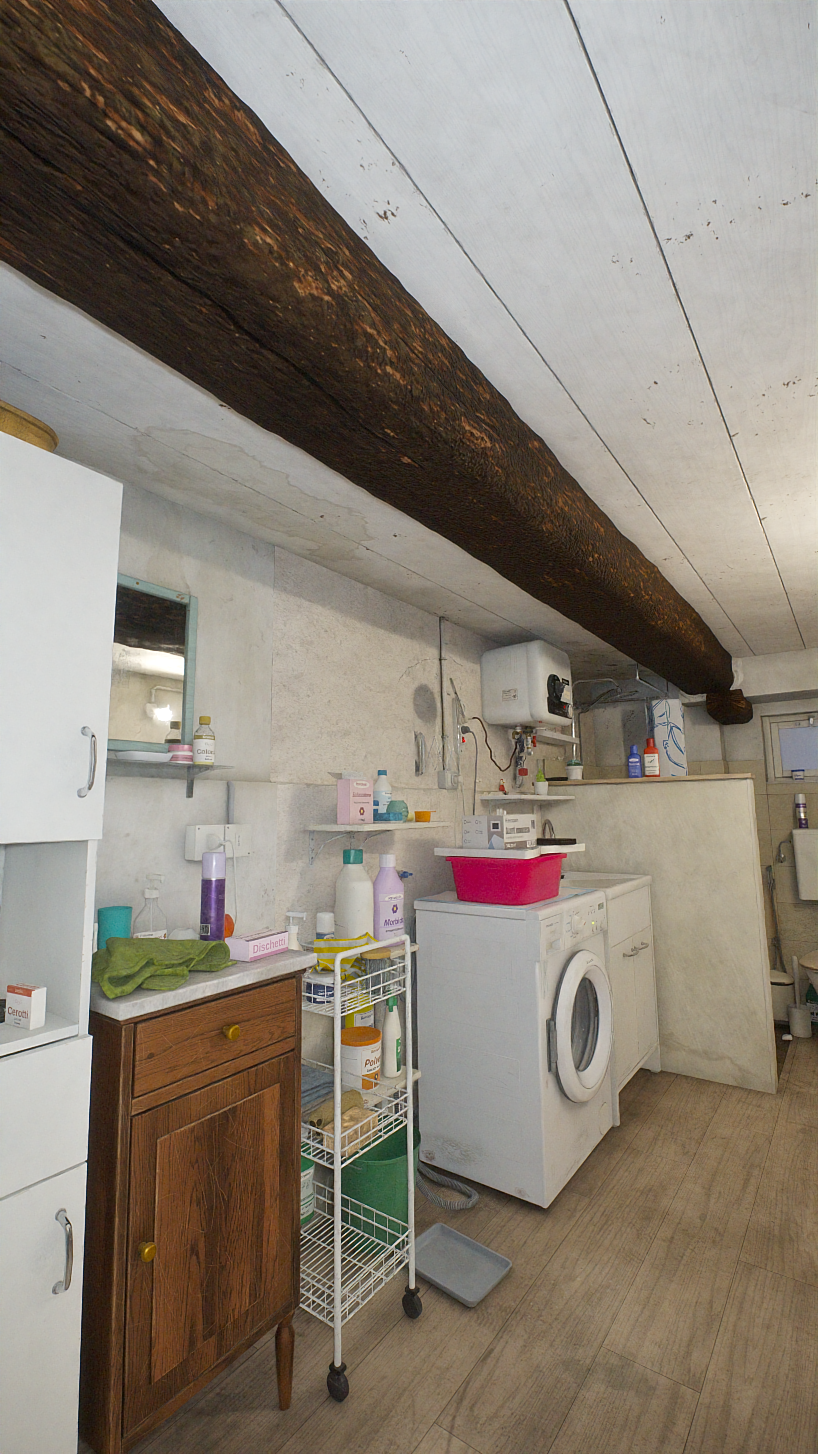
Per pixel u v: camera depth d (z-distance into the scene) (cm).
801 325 104.2
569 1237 165.4
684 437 136.3
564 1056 184.5
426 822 195.2
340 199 81.8
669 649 250.1
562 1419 114.4
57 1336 87.4
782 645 314.9
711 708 343.0
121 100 57.3
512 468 124.1
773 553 200.0
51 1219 88.6
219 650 169.3
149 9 60.0
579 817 307.0
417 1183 177.9
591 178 79.2
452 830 250.0
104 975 98.9
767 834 351.6
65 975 100.3
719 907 265.8
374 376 91.6
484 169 78.0
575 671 369.7
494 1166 185.6
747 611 259.2
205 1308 104.0
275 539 185.5
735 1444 108.5
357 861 178.3
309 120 72.0
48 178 60.9
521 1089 183.3
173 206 64.7
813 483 156.3
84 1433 93.6
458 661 272.9
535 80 68.0
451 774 251.7
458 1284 148.9
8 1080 86.1
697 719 368.3
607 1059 209.4
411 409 99.9
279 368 88.0
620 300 98.9
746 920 259.3
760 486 157.7
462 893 208.6
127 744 143.2
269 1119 118.9
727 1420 113.1
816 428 133.2
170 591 156.4
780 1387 119.4
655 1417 114.2
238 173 68.2
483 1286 148.1
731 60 66.1
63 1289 86.4
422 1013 206.4
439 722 255.5
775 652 329.2
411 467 115.1
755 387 120.0
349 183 79.6
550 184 79.9
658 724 351.2
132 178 61.6
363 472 116.2
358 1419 115.1
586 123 72.5
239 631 175.6
